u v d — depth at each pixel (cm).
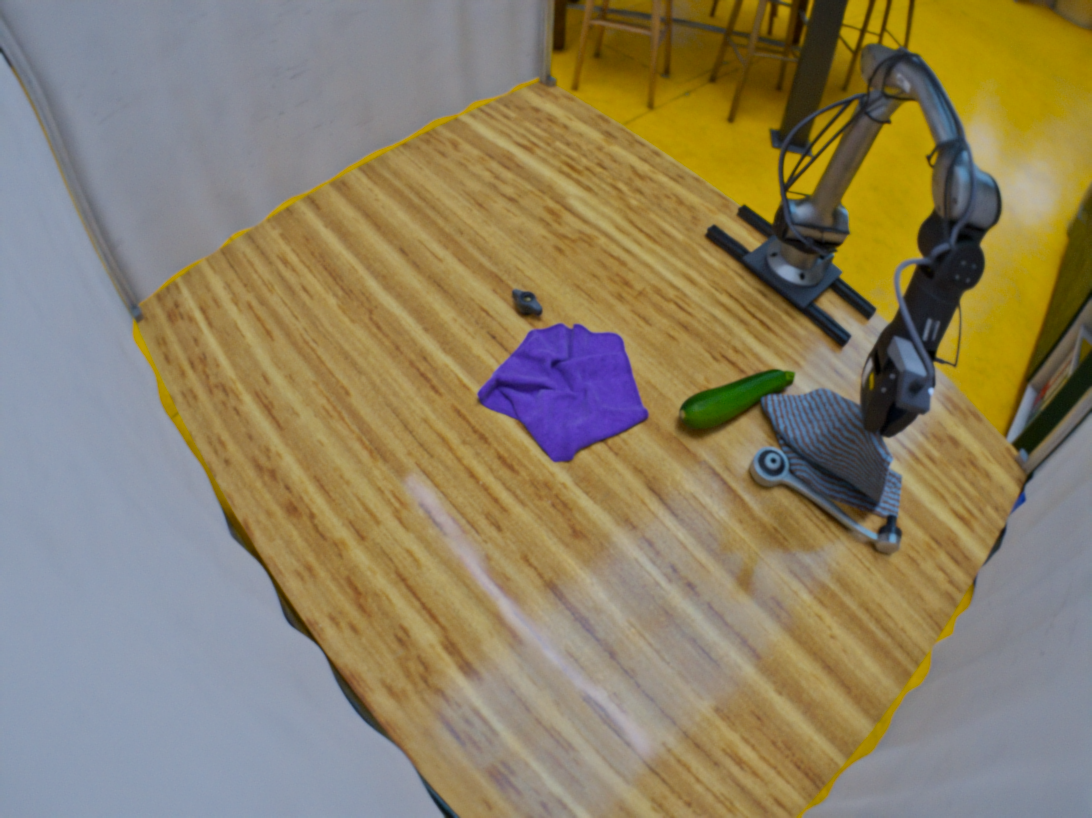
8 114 45.2
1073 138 312.9
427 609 81.1
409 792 58.0
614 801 69.6
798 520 88.1
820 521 88.0
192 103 86.9
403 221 114.4
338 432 93.1
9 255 30.1
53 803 8.9
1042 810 27.1
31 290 36.5
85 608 19.5
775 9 317.0
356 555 84.2
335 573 82.9
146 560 33.3
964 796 36.5
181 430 177.5
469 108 254.3
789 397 95.4
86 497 27.8
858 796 60.0
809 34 202.2
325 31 95.5
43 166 59.6
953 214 55.6
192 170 95.9
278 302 104.9
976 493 90.2
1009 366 198.5
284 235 112.8
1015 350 202.6
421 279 107.6
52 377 33.3
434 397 96.4
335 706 63.7
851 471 84.5
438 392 96.9
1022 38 414.9
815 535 87.0
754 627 80.6
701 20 308.3
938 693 64.6
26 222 38.8
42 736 10.0
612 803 69.4
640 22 301.5
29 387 25.2
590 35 290.7
